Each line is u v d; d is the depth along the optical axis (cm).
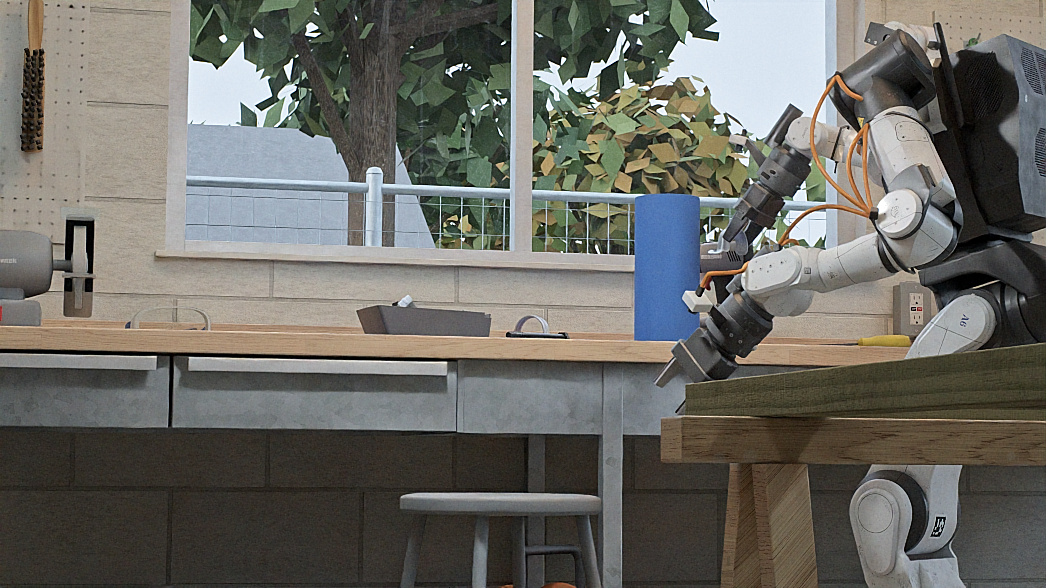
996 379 138.9
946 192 294.3
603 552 357.9
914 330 442.6
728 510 193.4
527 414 357.5
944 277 316.8
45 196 403.5
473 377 355.7
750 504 190.7
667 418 188.3
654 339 363.5
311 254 423.6
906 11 453.9
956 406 147.1
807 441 186.6
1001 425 191.4
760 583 192.2
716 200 688.0
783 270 302.4
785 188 378.8
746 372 368.0
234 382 344.6
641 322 365.7
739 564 191.4
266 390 345.8
